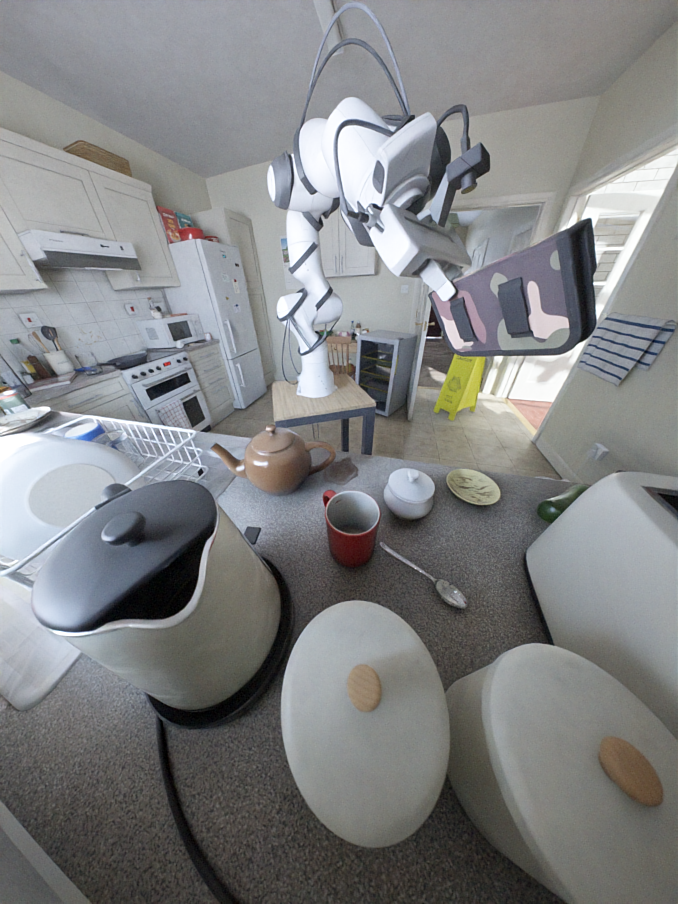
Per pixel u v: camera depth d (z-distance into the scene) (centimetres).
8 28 93.6
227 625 16.8
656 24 103.3
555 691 12.4
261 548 36.7
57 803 16.6
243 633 18.7
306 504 44.1
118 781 17.6
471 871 13.8
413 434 223.2
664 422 101.7
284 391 101.0
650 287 112.7
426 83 143.7
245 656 19.4
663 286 106.4
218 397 253.4
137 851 14.9
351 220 35.1
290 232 66.0
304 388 93.8
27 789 17.1
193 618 14.0
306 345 80.8
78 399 133.4
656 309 109.2
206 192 255.7
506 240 297.6
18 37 97.7
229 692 19.5
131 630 11.7
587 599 20.3
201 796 17.0
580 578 21.5
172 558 14.1
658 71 110.1
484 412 254.6
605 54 120.5
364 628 16.0
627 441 118.7
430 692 13.1
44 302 145.8
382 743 11.3
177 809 16.2
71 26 96.8
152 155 194.4
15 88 117.1
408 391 281.5
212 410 246.1
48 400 119.7
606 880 7.8
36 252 117.0
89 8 91.2
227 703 20.9
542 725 11.4
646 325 107.7
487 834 13.7
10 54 104.1
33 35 97.9
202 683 17.0
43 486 30.2
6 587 32.2
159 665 14.0
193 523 15.8
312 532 38.8
